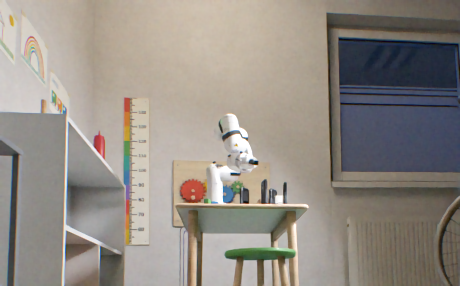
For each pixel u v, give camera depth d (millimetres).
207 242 3033
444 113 3501
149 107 3079
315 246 3124
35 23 2075
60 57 2407
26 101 1970
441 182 3250
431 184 3238
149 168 3034
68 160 2033
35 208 1529
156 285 2961
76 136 1742
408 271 3086
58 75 2374
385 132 3425
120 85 3077
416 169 3423
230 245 3050
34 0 2068
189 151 3086
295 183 3156
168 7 3179
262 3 3270
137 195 3004
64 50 2471
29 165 1542
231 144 2051
